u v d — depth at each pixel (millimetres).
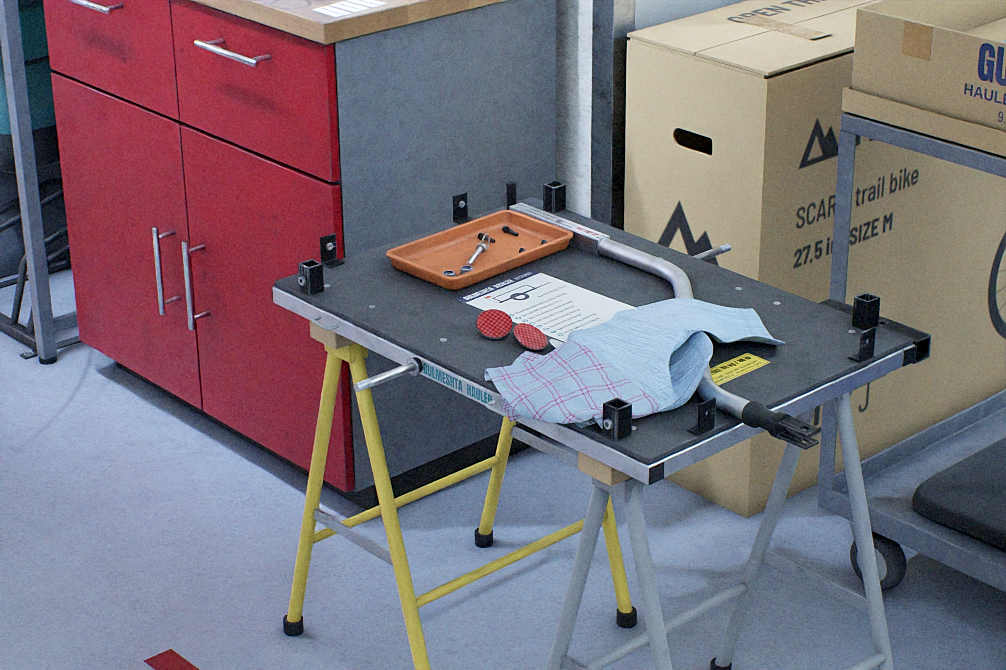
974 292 3762
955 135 2837
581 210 3577
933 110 2864
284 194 3312
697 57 3265
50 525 3491
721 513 3505
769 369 2555
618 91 3438
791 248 3340
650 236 3469
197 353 3678
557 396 2444
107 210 3778
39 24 4123
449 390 3521
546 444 3208
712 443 2408
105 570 3351
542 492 3580
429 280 2817
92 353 4140
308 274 2773
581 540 2539
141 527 3481
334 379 2876
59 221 4567
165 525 3487
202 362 3673
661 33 3369
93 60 3658
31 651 3132
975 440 3441
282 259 3373
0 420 3864
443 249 2929
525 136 3459
